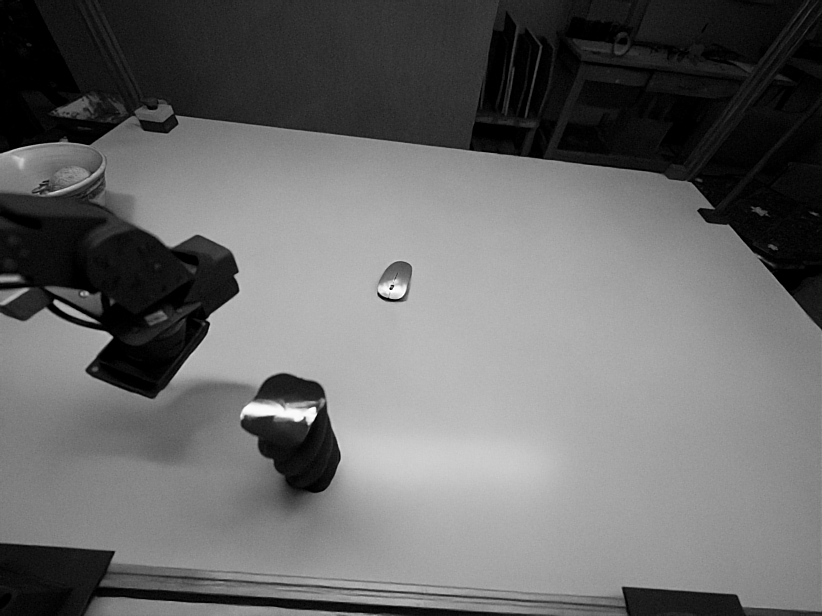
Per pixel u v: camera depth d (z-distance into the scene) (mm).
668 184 1086
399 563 407
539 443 515
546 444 515
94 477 433
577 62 1974
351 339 602
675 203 1013
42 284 234
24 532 392
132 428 474
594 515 459
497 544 428
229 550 399
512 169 1052
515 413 542
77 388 502
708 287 783
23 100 1781
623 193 1022
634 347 650
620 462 508
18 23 1284
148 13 1274
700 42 2224
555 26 2181
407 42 1321
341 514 433
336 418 510
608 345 647
